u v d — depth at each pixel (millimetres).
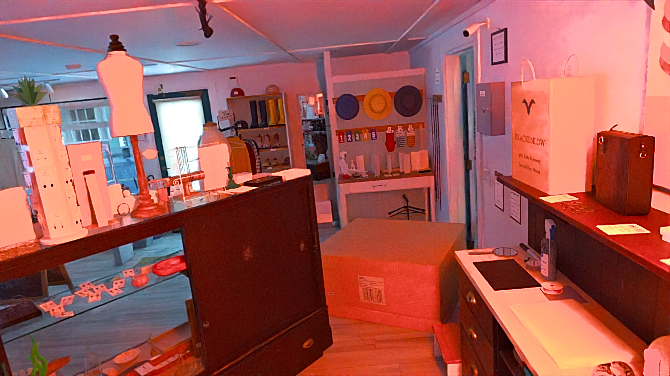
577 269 1766
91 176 1894
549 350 1365
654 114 1206
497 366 1797
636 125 1333
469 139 3883
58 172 1704
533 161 1624
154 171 6115
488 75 2663
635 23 1297
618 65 1395
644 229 1120
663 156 1185
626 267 1438
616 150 1238
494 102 2423
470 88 3781
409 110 4741
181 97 5859
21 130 1639
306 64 5787
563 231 1857
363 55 5735
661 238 1054
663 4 1137
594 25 1507
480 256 2174
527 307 1627
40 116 1630
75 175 1853
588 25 1544
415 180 4575
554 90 1444
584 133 1480
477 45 2772
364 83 4772
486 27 2587
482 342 1934
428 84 4611
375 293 3271
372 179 4550
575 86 1449
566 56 1714
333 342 3141
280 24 2780
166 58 4032
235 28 2670
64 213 1726
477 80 2835
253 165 4862
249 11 2290
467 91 3792
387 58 5759
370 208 5087
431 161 4832
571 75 1689
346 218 4664
